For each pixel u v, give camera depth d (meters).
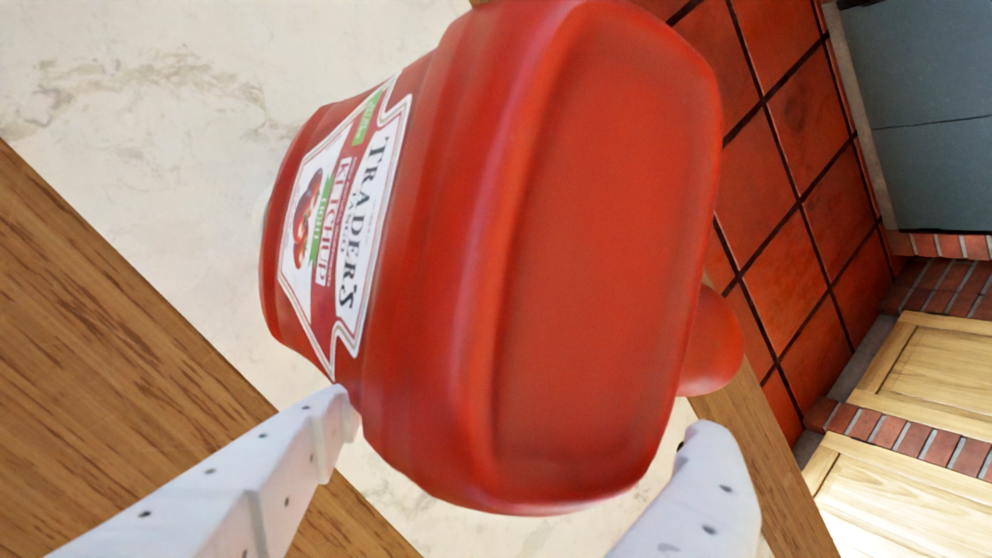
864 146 1.911
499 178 0.071
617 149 0.081
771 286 1.715
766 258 1.688
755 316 1.690
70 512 0.188
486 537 0.278
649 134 0.084
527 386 0.076
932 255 2.003
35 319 0.178
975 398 1.651
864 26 1.653
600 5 0.076
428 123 0.083
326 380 0.228
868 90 1.761
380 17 0.227
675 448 0.350
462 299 0.071
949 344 1.822
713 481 0.082
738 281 1.630
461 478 0.072
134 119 0.186
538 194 0.074
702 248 0.092
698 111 0.089
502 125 0.071
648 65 0.083
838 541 1.535
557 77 0.073
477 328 0.070
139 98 0.186
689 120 0.089
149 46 0.187
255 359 0.213
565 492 0.080
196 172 0.197
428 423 0.074
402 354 0.078
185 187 0.195
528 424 0.077
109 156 0.183
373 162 0.109
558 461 0.080
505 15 0.078
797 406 1.858
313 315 0.128
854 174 1.916
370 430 0.089
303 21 0.211
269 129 0.208
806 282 1.817
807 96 1.727
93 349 0.187
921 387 1.757
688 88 0.088
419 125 0.086
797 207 1.758
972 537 1.398
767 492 0.412
